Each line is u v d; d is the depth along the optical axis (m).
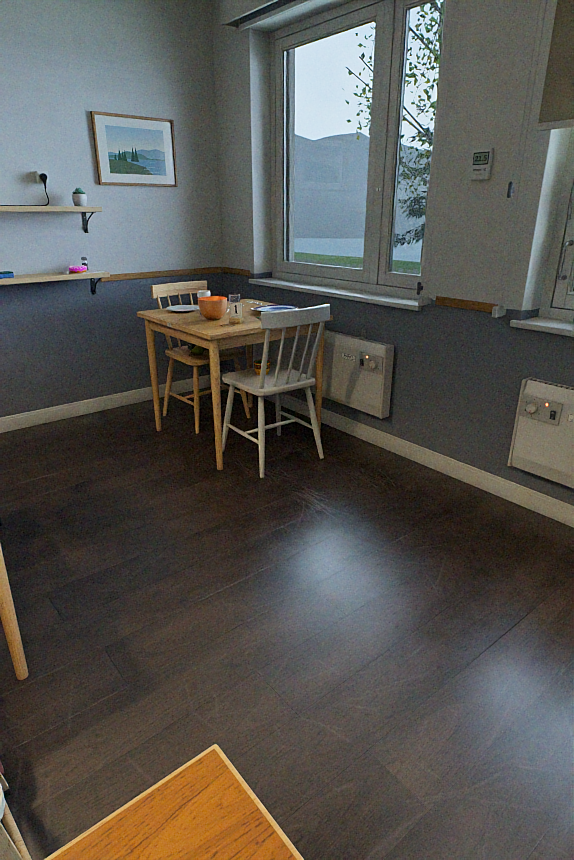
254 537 2.276
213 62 3.514
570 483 2.231
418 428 2.907
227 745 1.390
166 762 1.347
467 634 1.755
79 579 2.016
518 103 2.123
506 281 2.332
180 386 4.056
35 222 3.135
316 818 1.223
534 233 2.195
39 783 1.298
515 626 1.789
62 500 2.565
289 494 2.621
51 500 2.565
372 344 2.913
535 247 2.229
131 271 3.576
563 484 2.259
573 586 1.980
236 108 3.448
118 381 3.745
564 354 2.214
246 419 3.562
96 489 2.667
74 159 3.167
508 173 2.217
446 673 1.607
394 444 3.055
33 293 3.239
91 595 1.932
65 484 2.715
